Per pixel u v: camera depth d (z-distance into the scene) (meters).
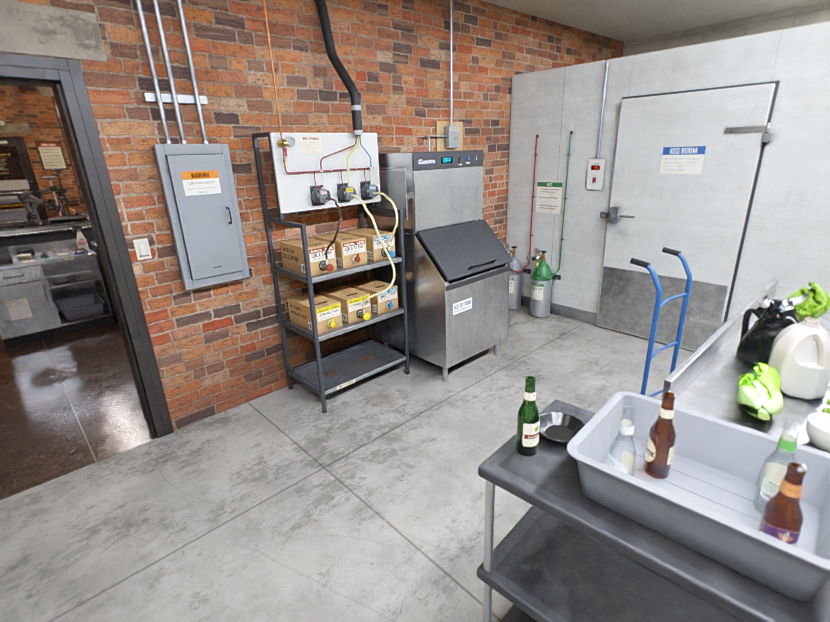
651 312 4.002
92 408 3.277
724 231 3.457
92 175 2.372
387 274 3.591
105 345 4.362
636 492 0.991
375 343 3.817
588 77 3.951
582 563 1.356
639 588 1.277
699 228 3.571
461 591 1.844
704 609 1.218
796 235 3.209
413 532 2.130
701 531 0.921
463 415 3.040
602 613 1.213
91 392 3.500
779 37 3.022
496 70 4.314
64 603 1.859
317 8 2.955
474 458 2.619
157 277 2.697
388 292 3.340
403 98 3.639
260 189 2.950
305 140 2.826
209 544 2.105
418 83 3.710
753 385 1.402
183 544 2.110
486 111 4.346
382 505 2.296
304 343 3.510
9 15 2.054
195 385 2.999
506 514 2.217
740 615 0.849
